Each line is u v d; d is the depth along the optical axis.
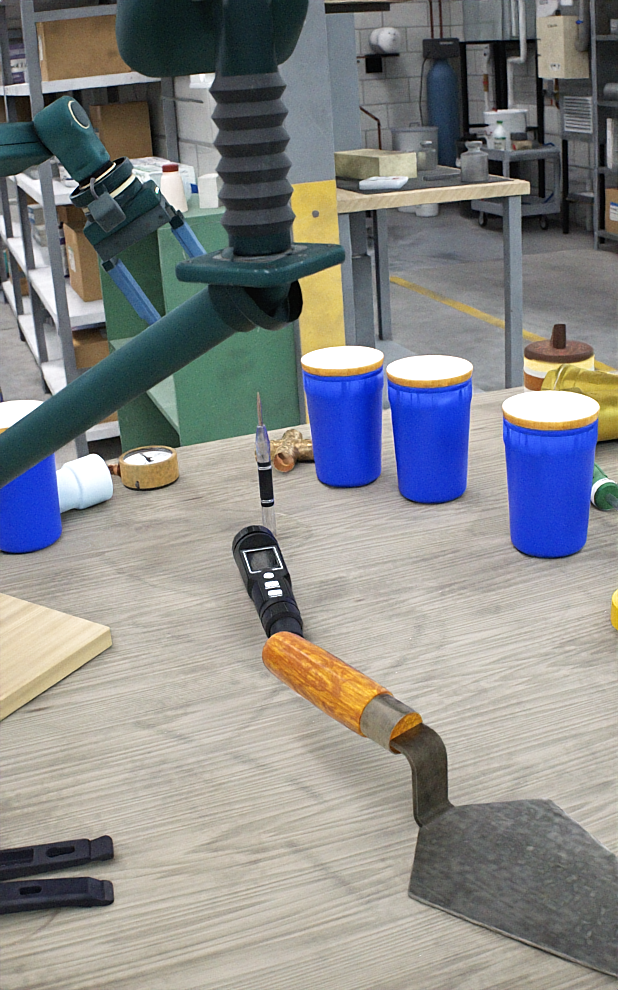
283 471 1.196
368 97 8.469
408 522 1.054
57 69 3.183
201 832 0.654
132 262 3.343
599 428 1.165
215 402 2.554
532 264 6.178
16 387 4.537
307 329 2.522
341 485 1.138
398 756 0.712
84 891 0.594
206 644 0.865
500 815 0.645
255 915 0.585
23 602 0.911
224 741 0.742
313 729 0.748
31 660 0.821
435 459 1.064
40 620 0.879
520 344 2.764
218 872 0.619
